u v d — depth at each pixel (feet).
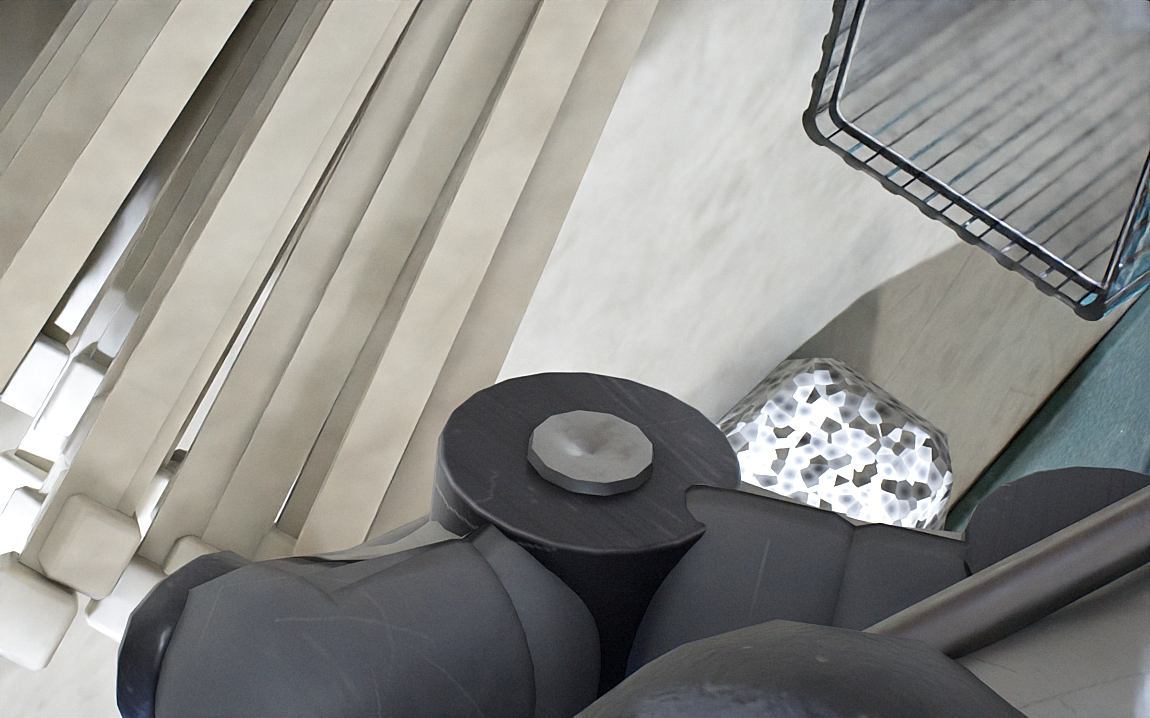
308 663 0.404
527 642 0.420
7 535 0.680
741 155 1.018
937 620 0.335
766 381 1.130
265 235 0.638
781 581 0.423
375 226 0.654
